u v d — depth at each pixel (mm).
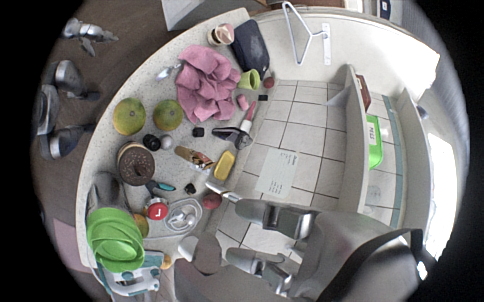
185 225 385
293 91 712
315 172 463
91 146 116
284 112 661
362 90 354
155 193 279
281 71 733
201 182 443
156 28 578
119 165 143
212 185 436
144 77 198
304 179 469
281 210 88
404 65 194
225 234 468
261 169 559
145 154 192
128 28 360
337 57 459
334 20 285
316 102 613
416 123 202
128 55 498
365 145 253
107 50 311
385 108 416
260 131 659
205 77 325
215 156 489
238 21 389
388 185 288
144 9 355
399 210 209
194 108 329
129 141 199
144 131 235
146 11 386
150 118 243
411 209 152
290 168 511
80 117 290
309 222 74
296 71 683
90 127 377
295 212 80
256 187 526
